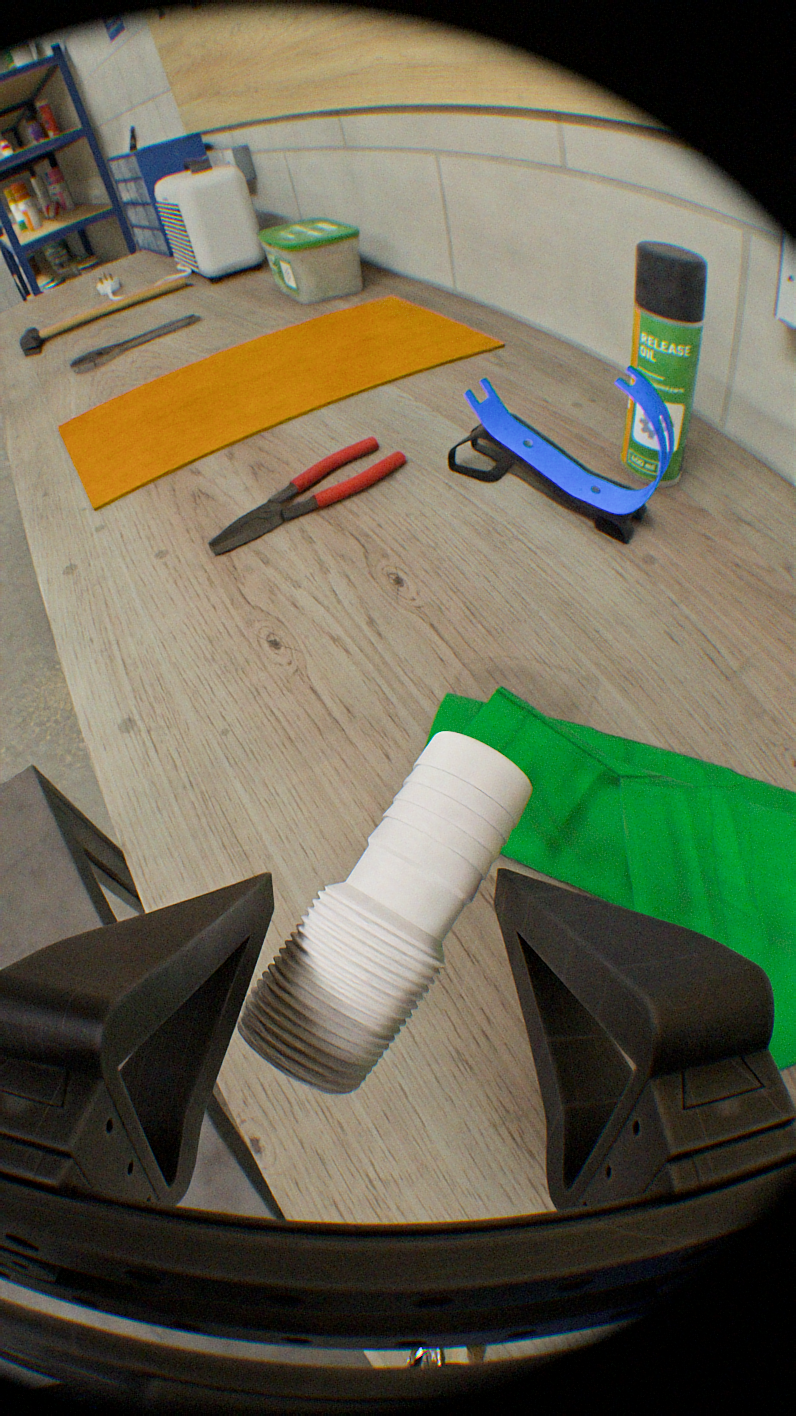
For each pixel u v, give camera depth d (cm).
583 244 46.6
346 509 48.4
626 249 42.0
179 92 89.5
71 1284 5.6
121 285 110.5
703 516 40.0
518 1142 22.4
